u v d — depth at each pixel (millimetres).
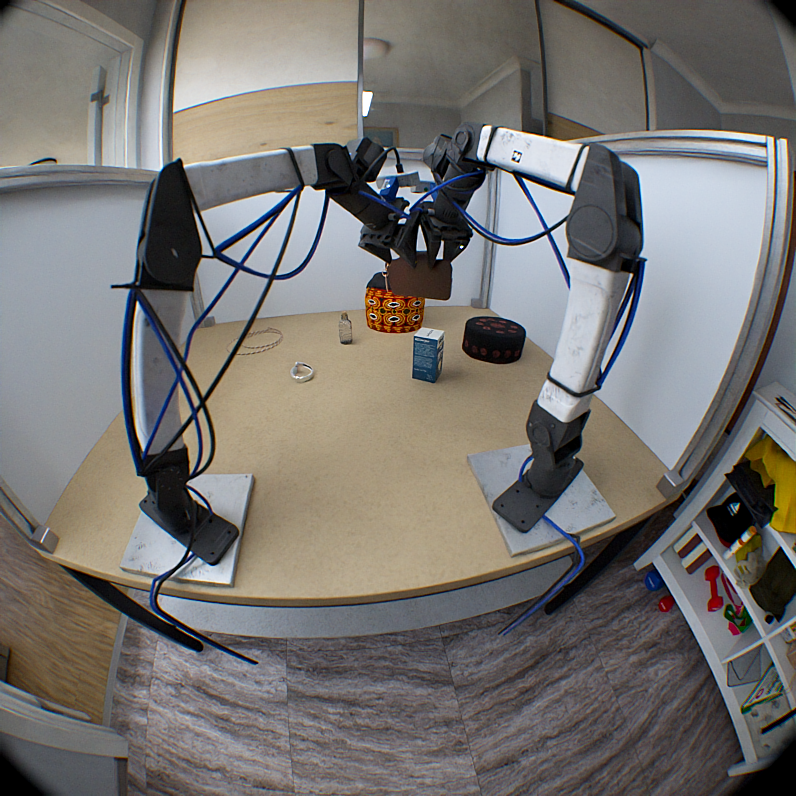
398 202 473
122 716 286
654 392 489
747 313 235
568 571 329
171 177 197
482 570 338
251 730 423
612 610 711
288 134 926
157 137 746
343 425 601
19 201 200
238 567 331
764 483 377
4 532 613
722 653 290
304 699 550
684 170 293
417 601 680
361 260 1135
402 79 826
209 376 771
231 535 351
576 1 485
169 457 302
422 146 999
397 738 455
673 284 406
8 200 170
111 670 415
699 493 601
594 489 419
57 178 265
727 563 432
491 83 847
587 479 440
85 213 412
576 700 468
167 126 761
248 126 870
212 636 676
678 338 415
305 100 854
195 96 726
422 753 408
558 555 360
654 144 311
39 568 593
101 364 545
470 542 377
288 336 1002
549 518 385
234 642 677
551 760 309
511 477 460
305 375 772
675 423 432
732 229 240
